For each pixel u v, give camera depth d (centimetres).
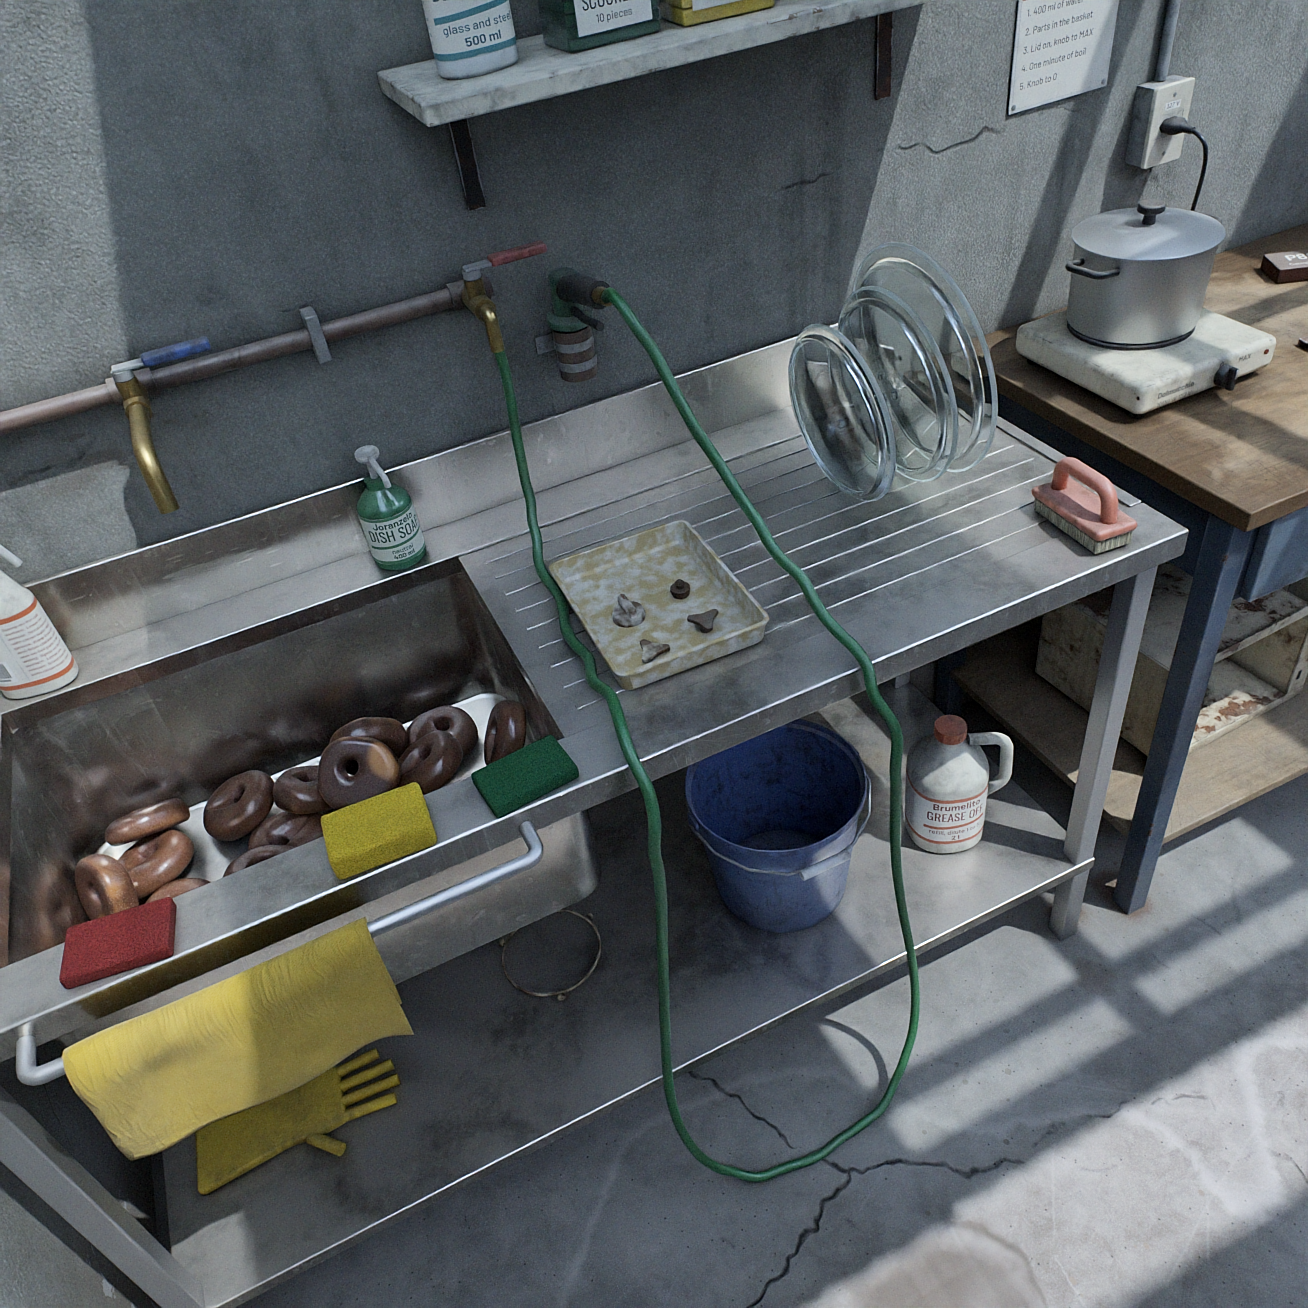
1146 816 179.1
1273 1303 147.6
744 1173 165.0
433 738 150.6
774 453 162.1
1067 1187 161.3
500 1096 159.8
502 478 157.3
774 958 171.8
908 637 126.1
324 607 146.7
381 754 145.7
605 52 116.4
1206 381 155.5
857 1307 152.7
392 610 152.7
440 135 129.5
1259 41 173.2
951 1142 168.1
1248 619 189.0
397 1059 166.4
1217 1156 162.3
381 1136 157.4
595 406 157.3
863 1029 183.9
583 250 144.7
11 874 121.9
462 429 151.7
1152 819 178.0
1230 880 197.7
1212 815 186.6
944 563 136.6
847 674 122.9
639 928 179.2
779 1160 169.1
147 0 111.1
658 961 132.0
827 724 209.9
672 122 140.4
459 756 148.2
